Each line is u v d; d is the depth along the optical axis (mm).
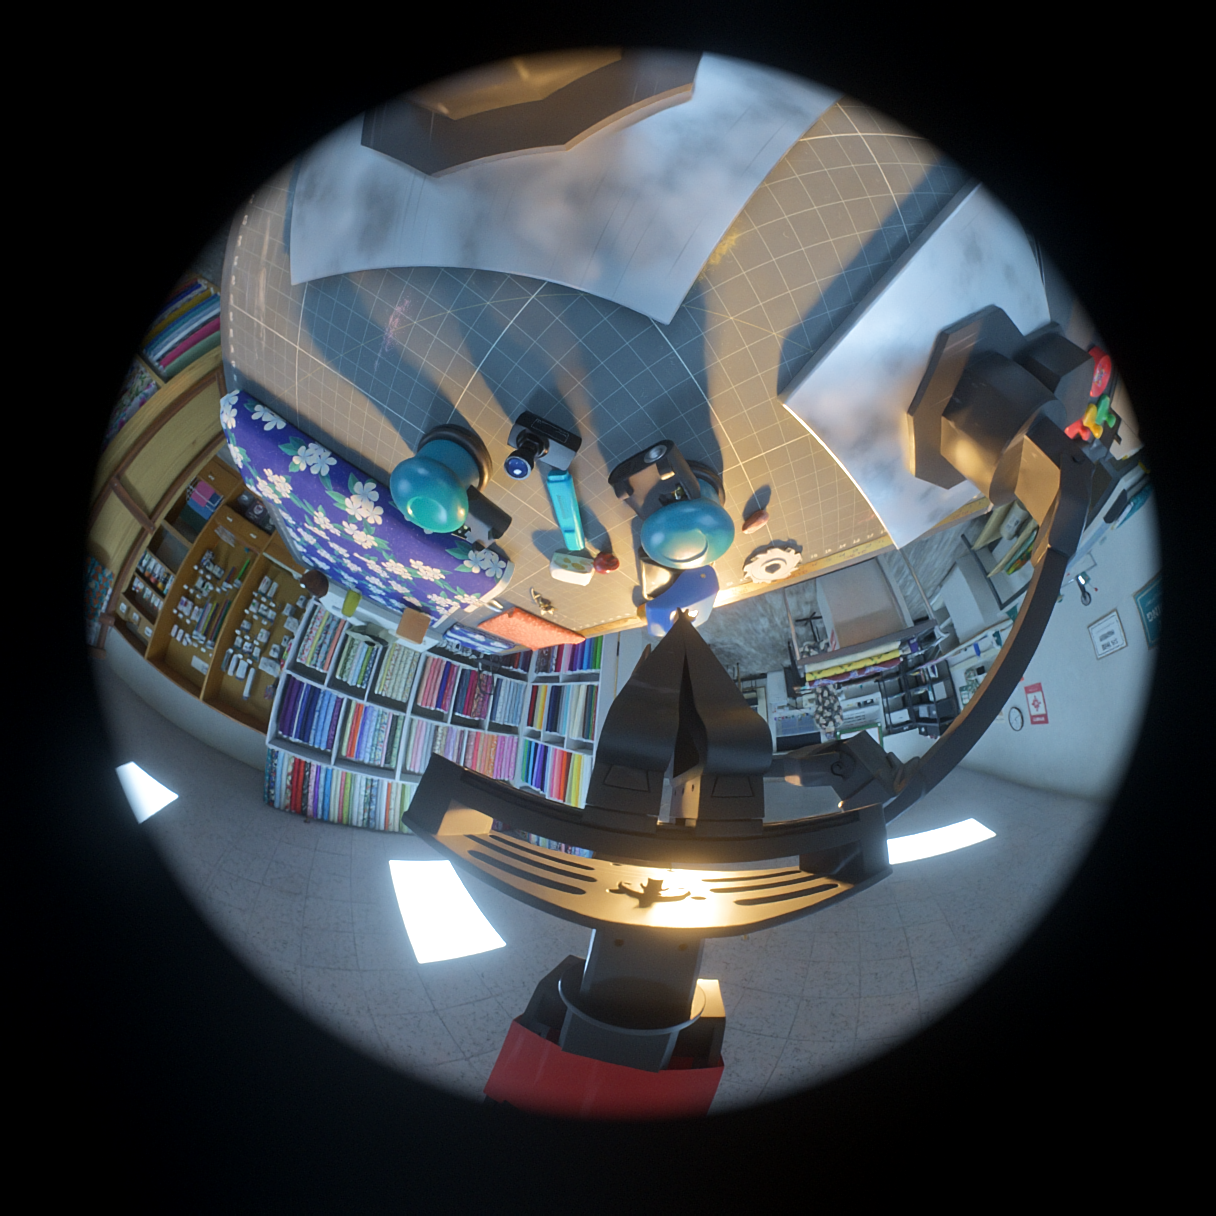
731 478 236
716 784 51
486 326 115
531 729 2821
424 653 2145
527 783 2308
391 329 92
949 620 1621
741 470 226
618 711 62
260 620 949
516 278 87
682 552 220
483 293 91
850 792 106
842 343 89
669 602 302
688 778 62
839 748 131
